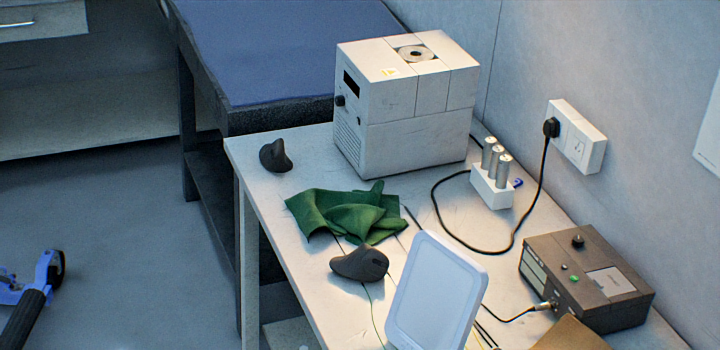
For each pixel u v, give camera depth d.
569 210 2.061
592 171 1.920
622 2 1.766
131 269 3.016
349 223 1.942
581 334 1.698
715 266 1.643
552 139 2.011
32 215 3.220
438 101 2.070
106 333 2.772
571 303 1.709
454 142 2.160
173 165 3.523
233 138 2.244
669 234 1.748
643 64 1.738
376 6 2.808
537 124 2.128
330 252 1.906
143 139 3.385
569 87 1.981
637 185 1.816
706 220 1.646
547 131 1.981
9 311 2.824
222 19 2.672
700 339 1.714
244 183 2.104
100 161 3.517
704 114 1.600
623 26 1.775
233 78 2.386
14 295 2.762
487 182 2.064
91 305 2.867
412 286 1.644
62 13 2.937
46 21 2.932
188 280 2.988
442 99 2.071
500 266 1.901
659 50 1.689
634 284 1.741
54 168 3.461
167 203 3.323
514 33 2.157
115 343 2.740
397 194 2.090
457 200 2.085
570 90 1.979
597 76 1.880
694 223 1.677
